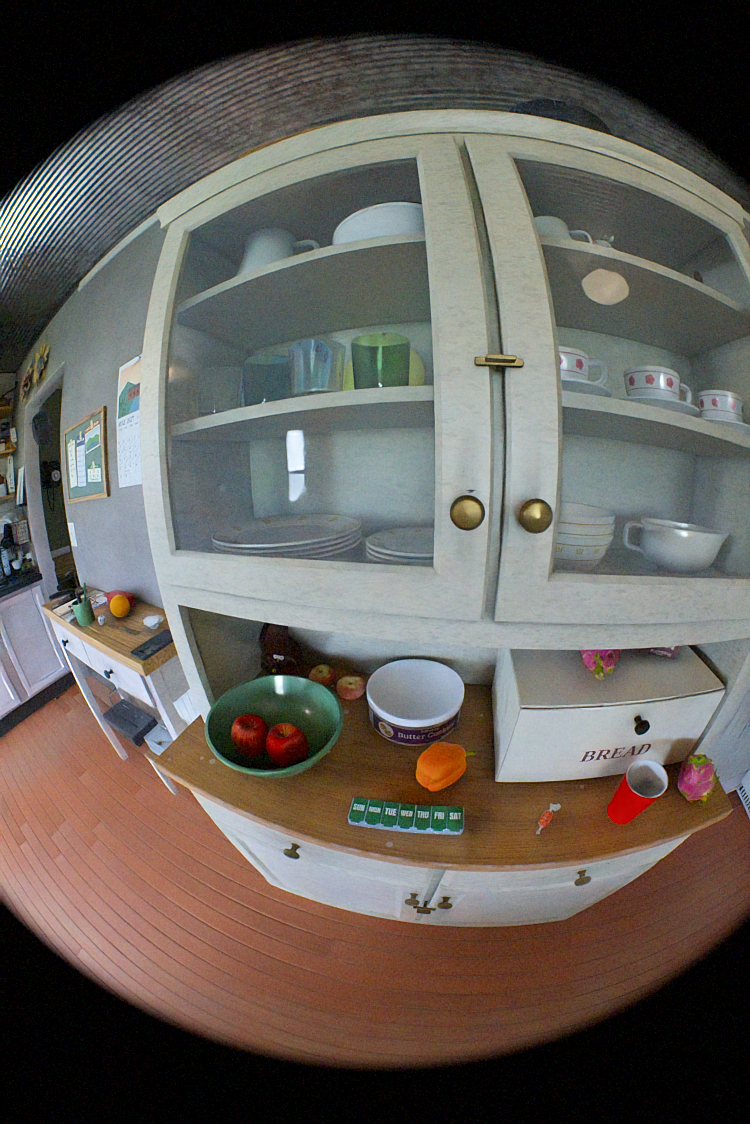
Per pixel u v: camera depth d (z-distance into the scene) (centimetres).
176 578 41.1
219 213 24.2
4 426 95.8
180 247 26.6
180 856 68.4
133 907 33.9
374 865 35.0
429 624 35.3
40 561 131.6
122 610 79.9
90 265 58.3
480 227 21.4
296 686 60.4
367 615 36.9
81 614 71.3
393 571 32.6
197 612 53.2
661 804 26.7
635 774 30.6
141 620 81.4
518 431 26.0
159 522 39.2
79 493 90.9
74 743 103.0
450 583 31.4
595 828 28.2
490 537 29.5
